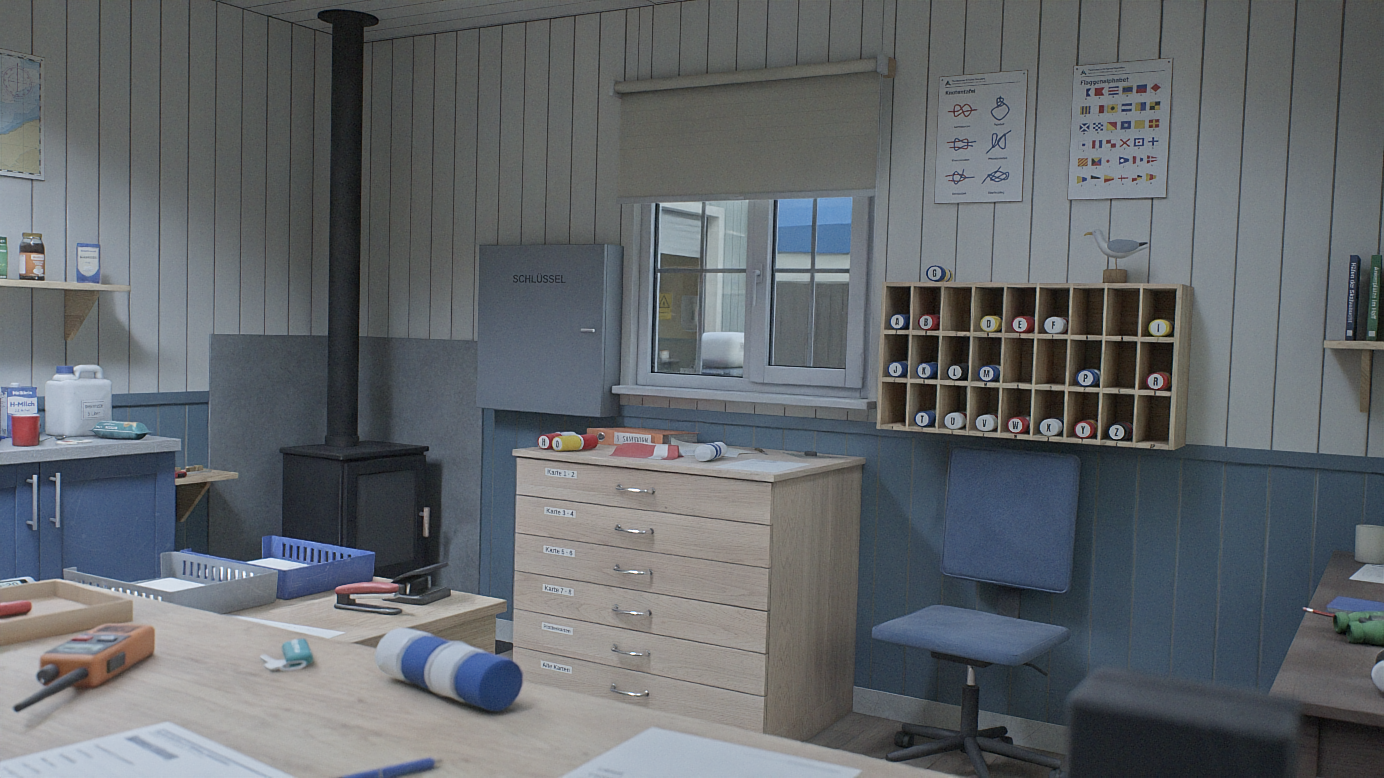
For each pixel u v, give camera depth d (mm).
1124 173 3771
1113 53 3786
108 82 4408
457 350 5178
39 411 4253
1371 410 3457
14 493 3722
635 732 1143
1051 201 3897
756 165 4353
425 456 5110
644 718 1185
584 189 4830
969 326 4038
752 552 3707
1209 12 3642
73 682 1193
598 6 4684
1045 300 3782
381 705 1200
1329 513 3519
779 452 4327
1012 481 3851
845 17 4239
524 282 4831
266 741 1089
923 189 4115
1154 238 3741
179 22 4643
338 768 1029
